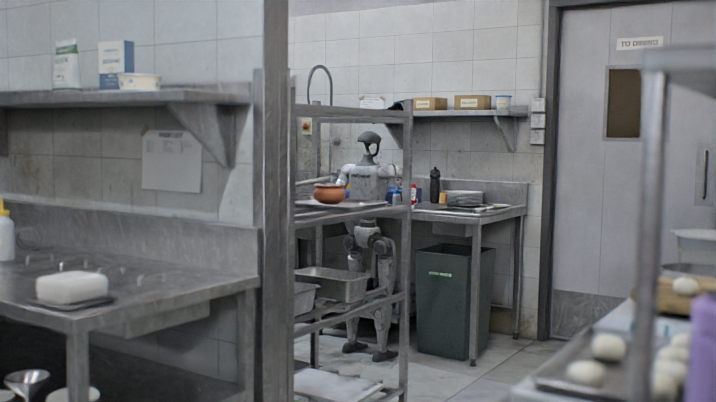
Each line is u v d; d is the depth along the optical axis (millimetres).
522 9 4484
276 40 2260
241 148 2291
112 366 2485
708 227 4056
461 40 4725
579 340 1418
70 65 2449
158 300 1918
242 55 2262
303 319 2677
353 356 4186
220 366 2409
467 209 4323
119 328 1931
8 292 1966
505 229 4644
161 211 2518
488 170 4682
